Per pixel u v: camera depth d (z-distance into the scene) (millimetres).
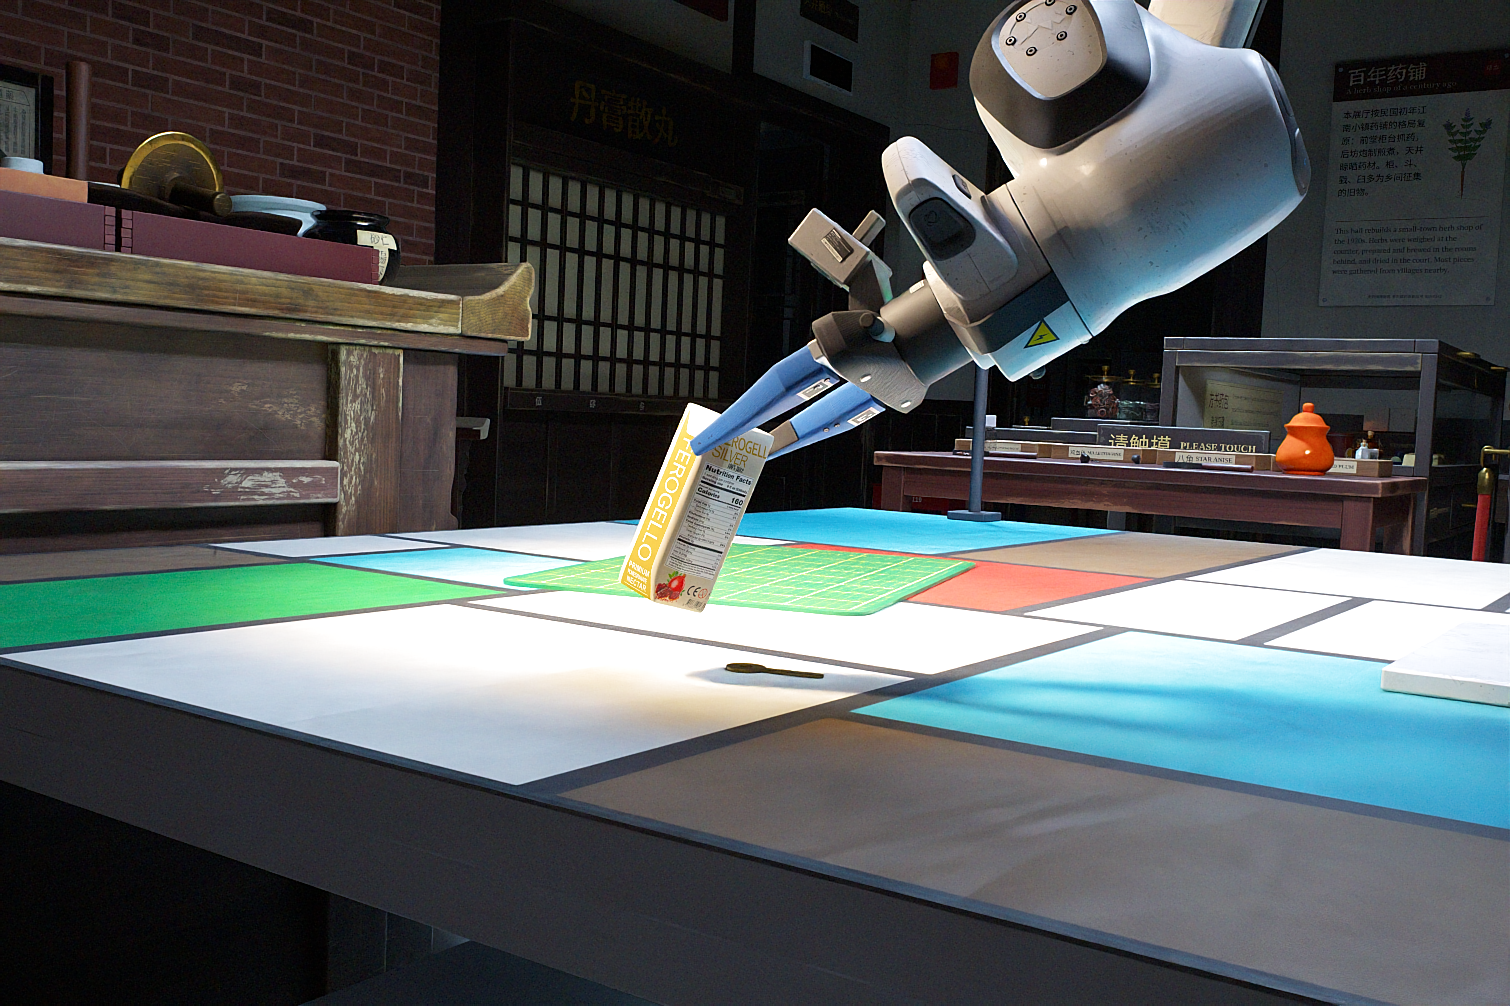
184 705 646
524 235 4375
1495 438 3890
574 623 940
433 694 695
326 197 3795
